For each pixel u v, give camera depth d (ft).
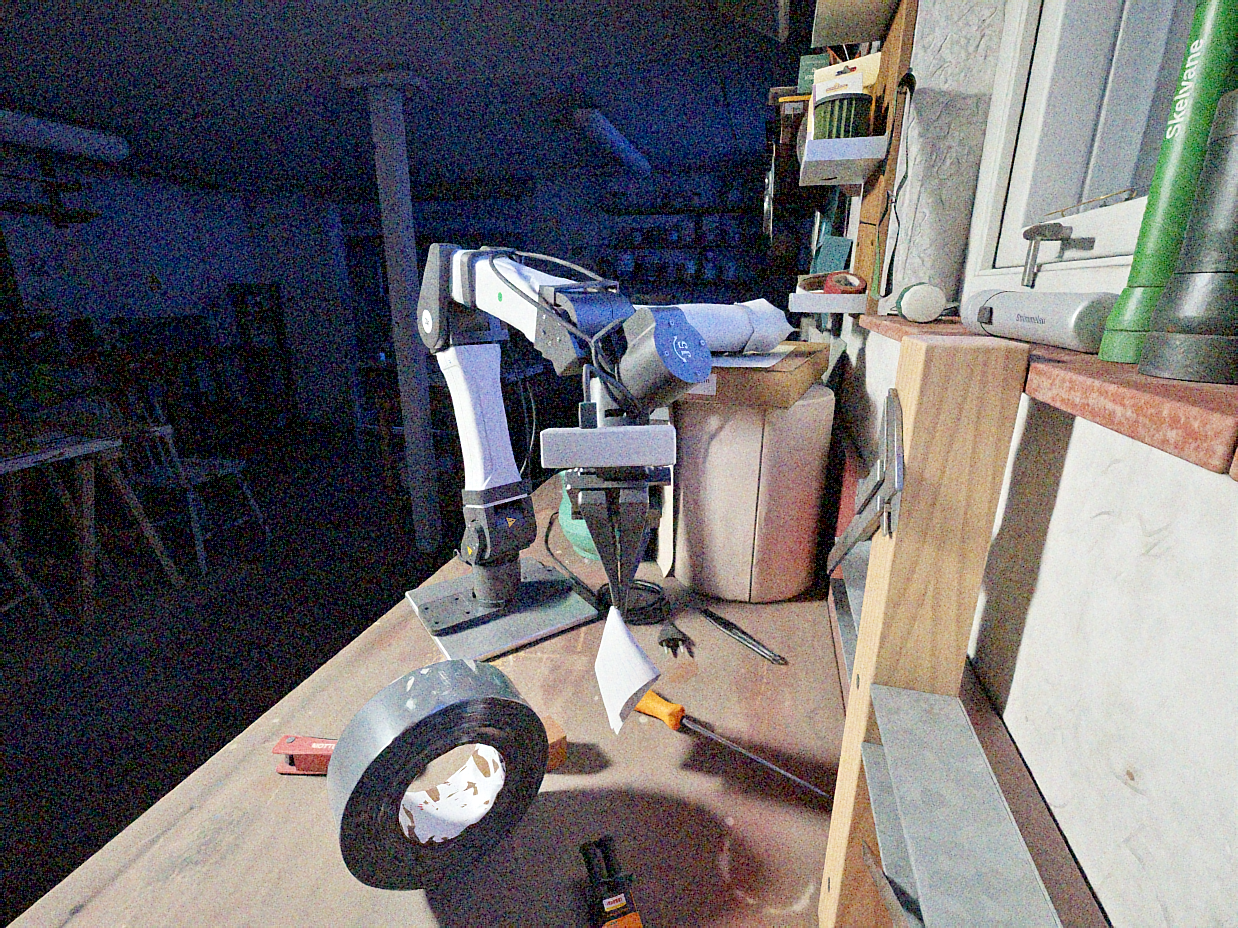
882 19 2.347
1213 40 0.652
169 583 8.149
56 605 7.747
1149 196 0.725
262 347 17.038
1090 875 0.665
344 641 7.006
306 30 6.288
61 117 9.420
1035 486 0.875
